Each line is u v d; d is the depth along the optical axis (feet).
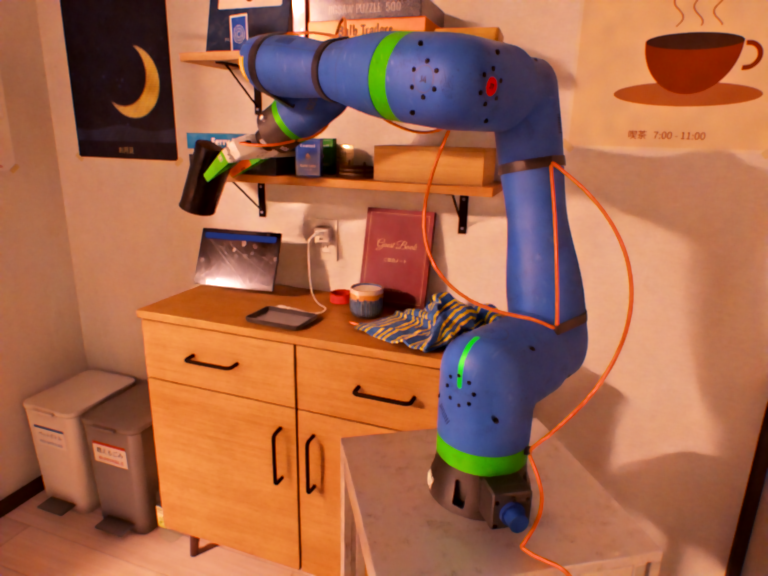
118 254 5.960
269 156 4.051
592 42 3.859
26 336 5.807
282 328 4.113
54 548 5.344
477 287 4.622
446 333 3.782
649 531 4.639
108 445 5.314
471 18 4.100
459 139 4.360
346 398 3.971
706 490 4.383
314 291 5.080
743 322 3.979
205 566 5.170
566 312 2.704
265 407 4.263
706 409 4.224
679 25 3.654
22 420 5.874
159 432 4.759
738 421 4.165
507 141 2.697
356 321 4.301
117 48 5.277
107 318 6.273
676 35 3.675
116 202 5.781
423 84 2.218
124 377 6.224
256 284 4.716
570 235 2.762
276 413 4.239
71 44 5.457
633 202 4.033
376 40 2.435
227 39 4.522
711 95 3.692
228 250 4.833
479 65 2.157
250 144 3.576
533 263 2.711
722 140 3.735
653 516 4.593
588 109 3.976
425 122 2.376
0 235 5.418
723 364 4.099
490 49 2.237
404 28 3.674
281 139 3.658
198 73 5.038
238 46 4.320
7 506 5.789
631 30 3.758
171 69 5.124
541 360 2.441
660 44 3.720
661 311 4.158
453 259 4.634
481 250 4.529
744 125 3.669
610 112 3.932
